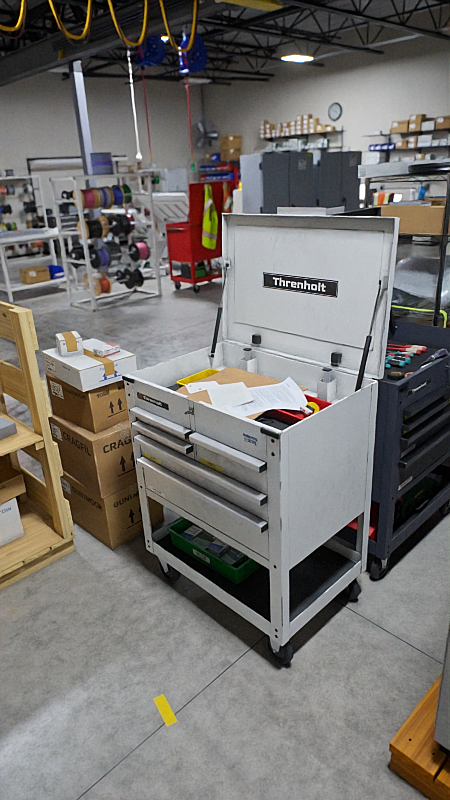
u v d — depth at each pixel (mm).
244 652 2045
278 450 1579
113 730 1786
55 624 2224
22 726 1817
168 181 14787
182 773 1647
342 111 12128
